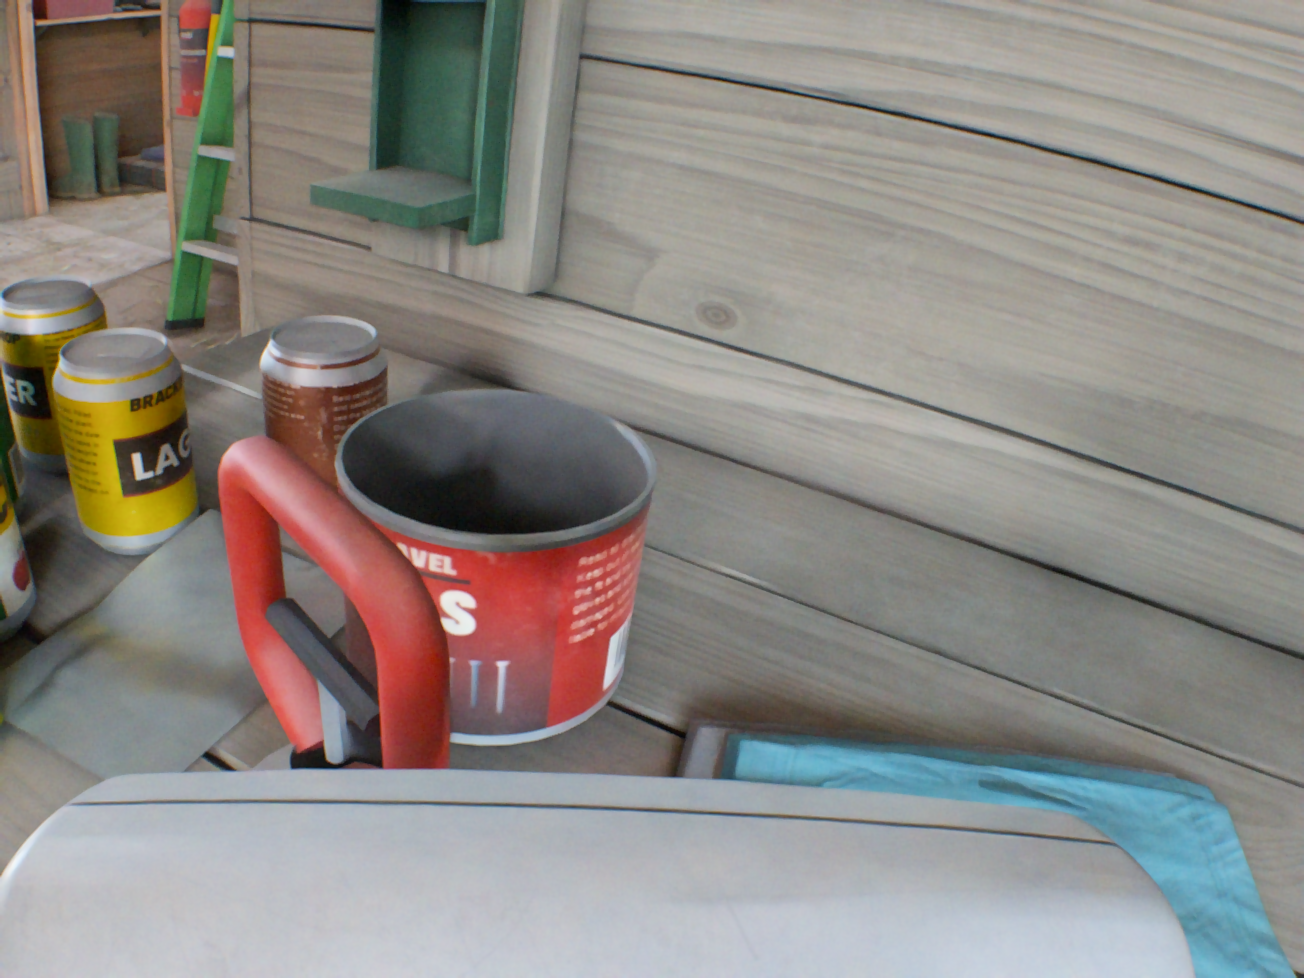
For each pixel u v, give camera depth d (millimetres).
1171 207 487
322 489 258
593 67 603
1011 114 503
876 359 611
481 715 410
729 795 54
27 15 3227
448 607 376
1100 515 586
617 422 450
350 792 51
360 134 711
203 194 2563
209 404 662
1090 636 546
